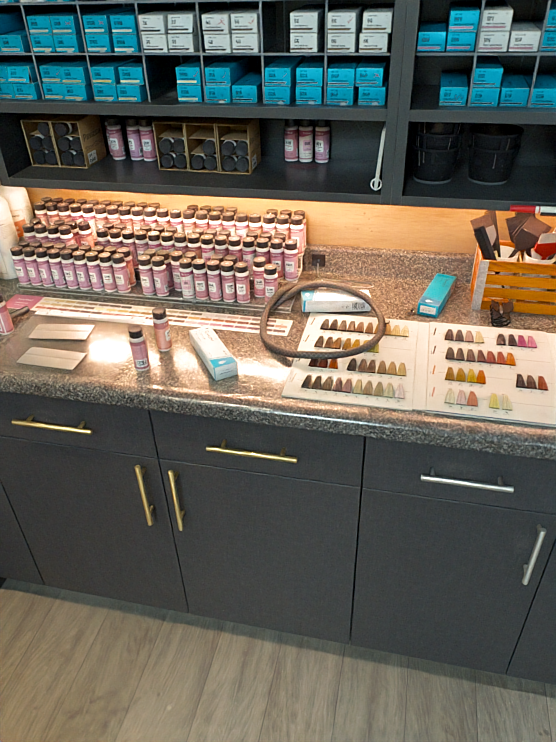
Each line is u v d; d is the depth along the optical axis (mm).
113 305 1519
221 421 1247
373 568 1414
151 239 1518
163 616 1824
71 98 1301
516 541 1259
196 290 1490
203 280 1471
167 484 1404
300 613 1589
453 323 1400
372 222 1547
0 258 1619
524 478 1156
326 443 1218
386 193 1246
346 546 1390
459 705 1588
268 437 1244
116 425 1326
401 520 1299
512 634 1442
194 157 1402
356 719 1567
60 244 1566
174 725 1570
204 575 1586
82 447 1399
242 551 1489
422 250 1560
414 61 1112
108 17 1209
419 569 1380
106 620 1819
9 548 1726
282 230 1502
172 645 1748
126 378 1264
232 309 1485
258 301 1514
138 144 1485
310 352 1268
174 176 1393
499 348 1302
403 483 1234
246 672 1677
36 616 1838
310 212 1568
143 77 1249
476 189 1260
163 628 1792
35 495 1547
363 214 1540
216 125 1339
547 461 1120
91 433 1317
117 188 1375
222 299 1528
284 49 1350
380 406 1158
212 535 1479
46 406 1341
